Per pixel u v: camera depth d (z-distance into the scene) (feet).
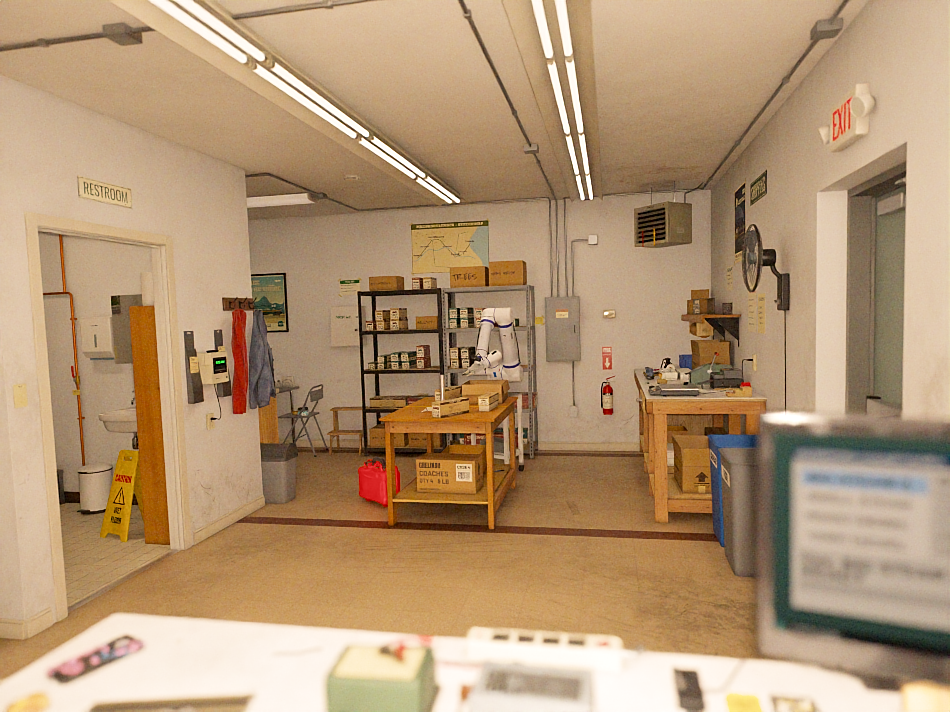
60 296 17.747
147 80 10.419
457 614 10.665
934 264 6.833
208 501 14.984
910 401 7.430
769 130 13.652
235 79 9.480
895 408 9.216
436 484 15.696
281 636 4.078
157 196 13.448
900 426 2.511
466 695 3.314
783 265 12.729
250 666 3.733
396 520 15.544
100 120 11.965
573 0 7.805
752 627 9.933
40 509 10.579
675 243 20.046
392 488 15.297
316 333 24.777
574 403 22.911
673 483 16.015
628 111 12.803
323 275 24.539
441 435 22.870
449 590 11.608
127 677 3.656
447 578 12.142
